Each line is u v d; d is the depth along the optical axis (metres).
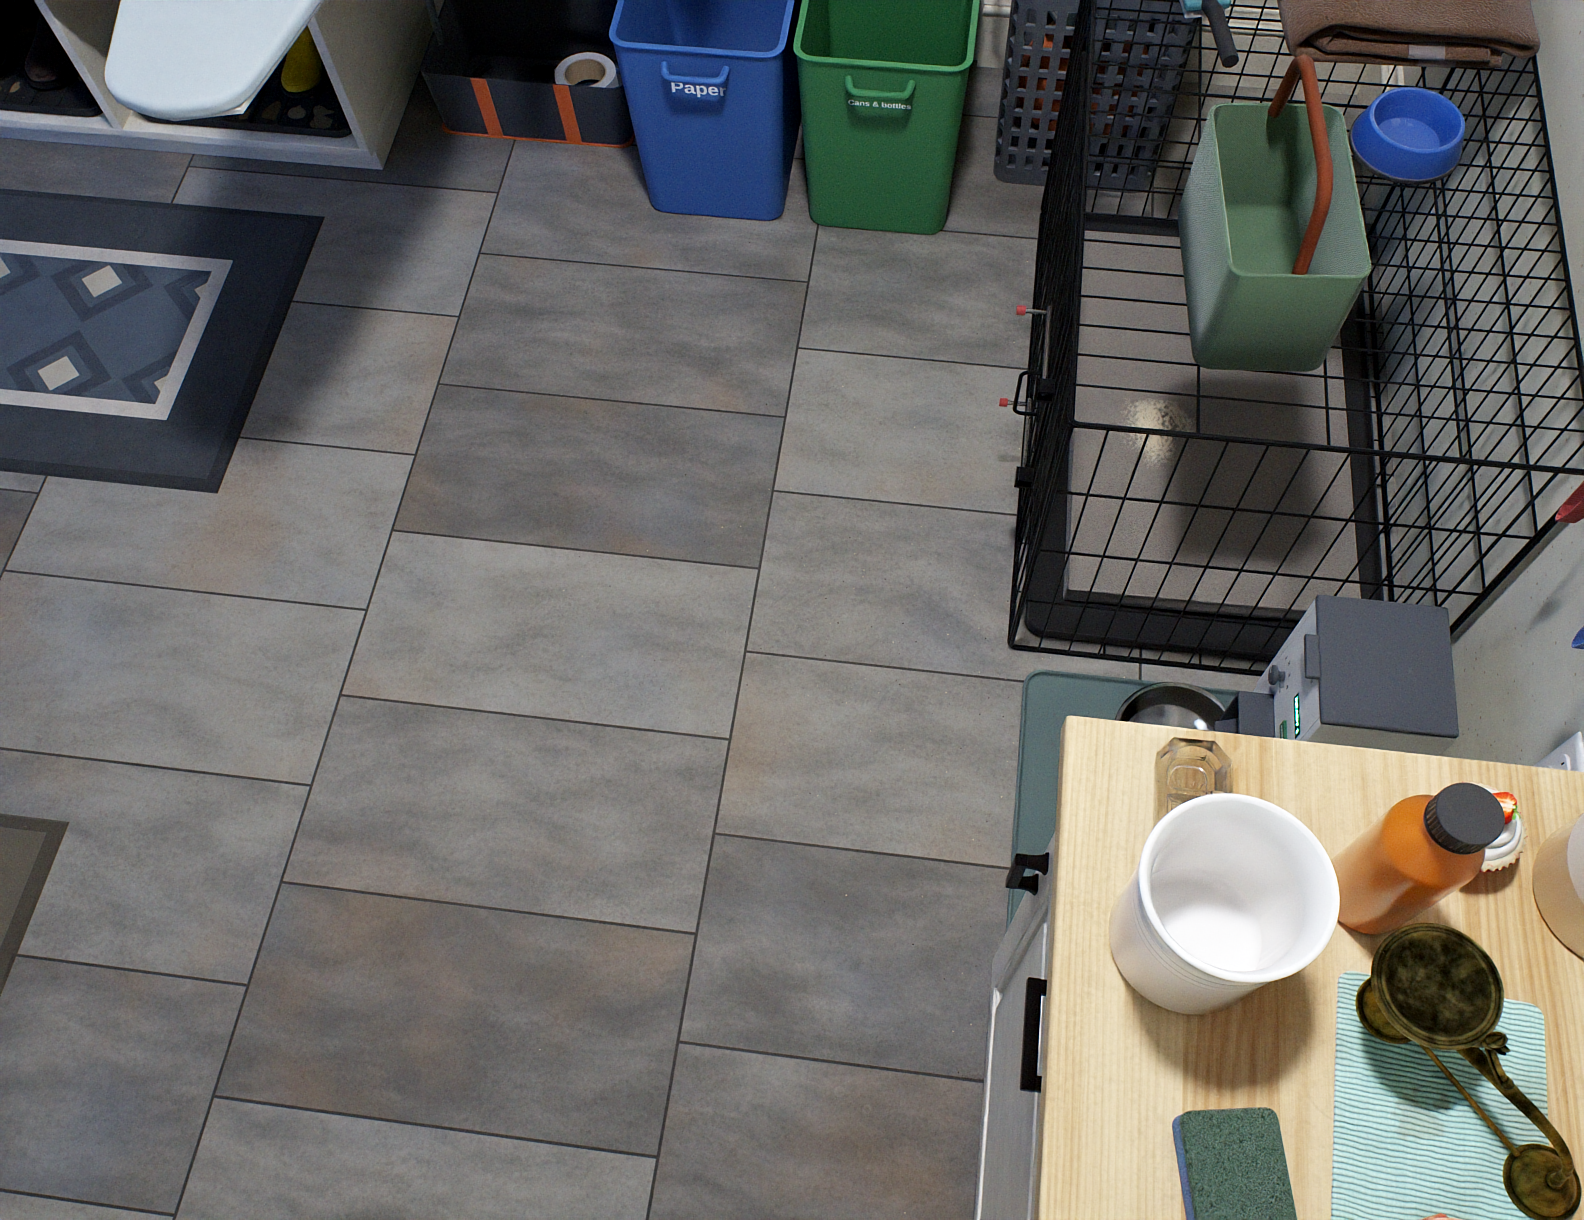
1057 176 2.178
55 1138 1.834
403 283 2.498
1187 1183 0.917
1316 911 0.886
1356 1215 0.922
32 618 2.196
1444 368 2.040
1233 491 2.190
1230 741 1.084
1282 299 1.490
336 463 2.321
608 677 2.128
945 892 1.962
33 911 1.976
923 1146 1.806
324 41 2.336
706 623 2.168
